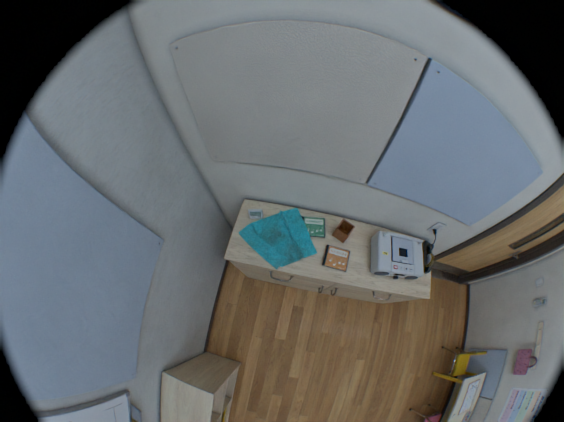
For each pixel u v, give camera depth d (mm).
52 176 150
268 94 426
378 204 889
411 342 1518
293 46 254
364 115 427
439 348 1468
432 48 124
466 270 1507
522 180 248
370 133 486
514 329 691
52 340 164
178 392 770
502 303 983
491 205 487
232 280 1719
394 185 683
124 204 489
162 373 800
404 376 1406
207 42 227
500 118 152
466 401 761
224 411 1167
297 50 266
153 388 702
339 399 1371
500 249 878
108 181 384
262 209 1108
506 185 340
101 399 303
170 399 748
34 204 112
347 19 147
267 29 203
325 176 801
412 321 1585
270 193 1037
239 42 243
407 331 1556
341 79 331
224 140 648
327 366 1483
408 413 1242
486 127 224
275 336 1571
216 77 361
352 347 1533
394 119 400
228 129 588
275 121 531
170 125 568
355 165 650
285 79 366
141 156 492
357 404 1342
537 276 512
